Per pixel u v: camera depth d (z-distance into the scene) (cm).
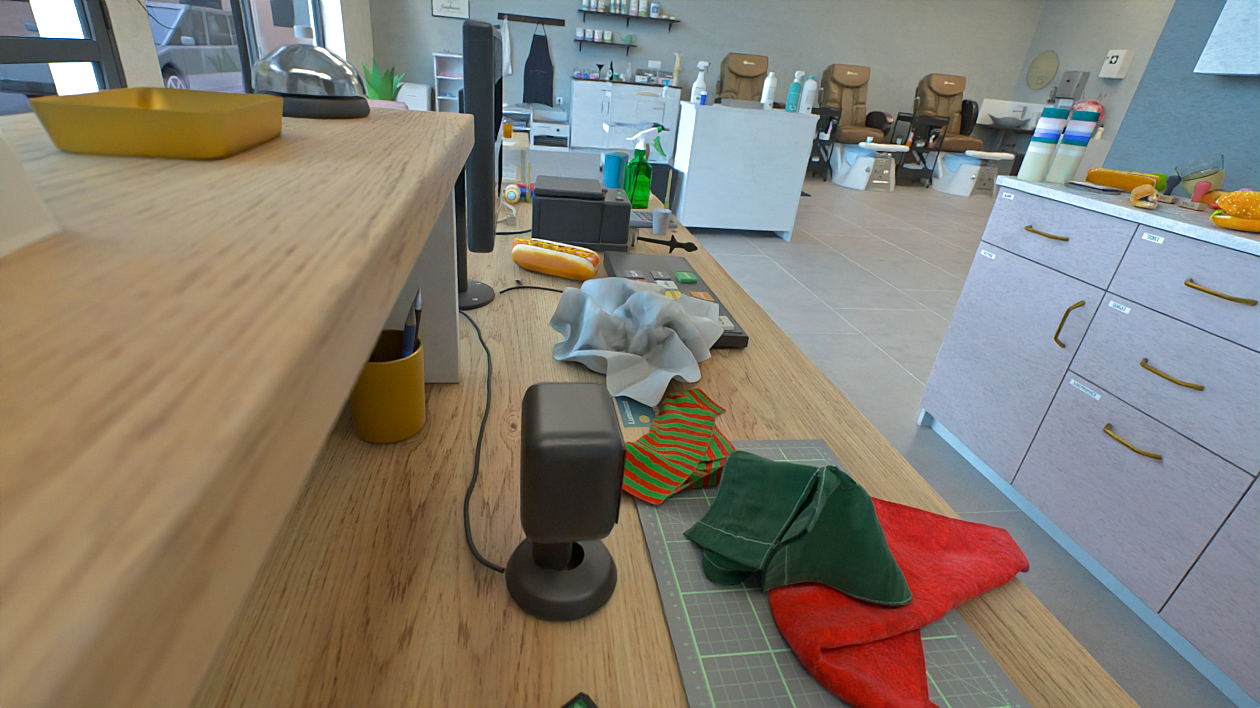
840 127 711.4
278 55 42.4
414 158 32.1
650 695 35.4
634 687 35.7
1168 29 171.4
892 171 680.3
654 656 37.7
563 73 753.2
